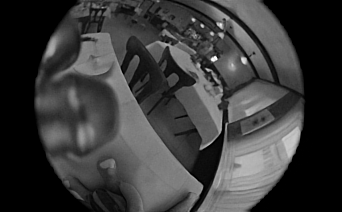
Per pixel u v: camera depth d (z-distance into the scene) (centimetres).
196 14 264.1
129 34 175.6
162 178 18.4
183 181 21.3
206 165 82.7
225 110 113.5
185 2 176.8
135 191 8.3
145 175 16.3
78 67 13.3
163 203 10.9
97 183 5.7
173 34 159.1
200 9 173.2
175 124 133.3
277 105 41.9
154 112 118.3
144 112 107.6
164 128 115.9
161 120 119.5
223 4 55.9
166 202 11.7
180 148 115.0
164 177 19.0
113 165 10.7
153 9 369.8
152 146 23.4
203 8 148.6
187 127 148.7
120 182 9.1
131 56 43.1
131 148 18.9
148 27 336.3
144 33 245.9
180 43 164.7
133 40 36.1
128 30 184.9
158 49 75.0
